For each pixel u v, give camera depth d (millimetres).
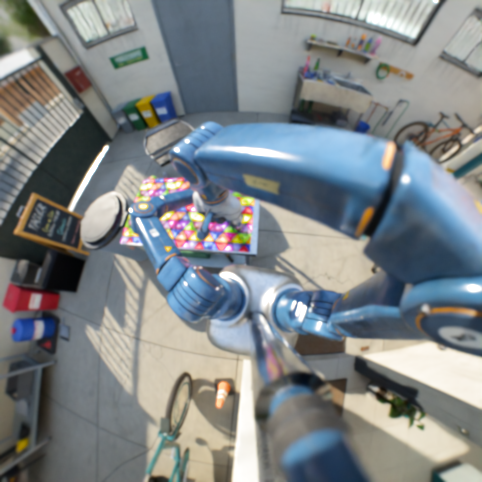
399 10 712
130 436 1004
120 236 1115
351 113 2215
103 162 2320
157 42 1324
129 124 2397
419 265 65
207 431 1081
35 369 976
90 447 896
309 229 1752
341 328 239
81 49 1149
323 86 1552
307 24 1102
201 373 1300
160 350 1366
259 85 2061
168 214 884
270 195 129
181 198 603
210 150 129
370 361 1081
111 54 1334
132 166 2193
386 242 74
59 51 999
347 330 227
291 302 437
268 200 138
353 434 991
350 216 82
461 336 51
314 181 85
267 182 115
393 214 61
